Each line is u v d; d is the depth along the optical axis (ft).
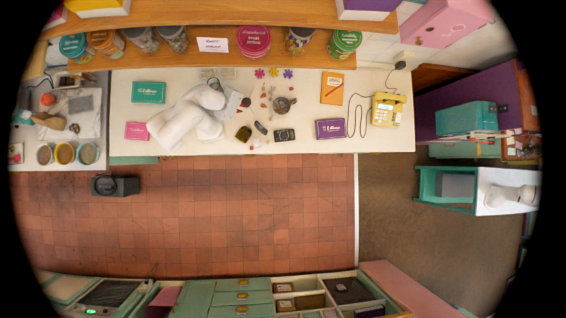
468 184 7.326
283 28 3.221
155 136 3.014
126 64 2.997
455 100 4.737
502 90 3.576
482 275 8.333
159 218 7.101
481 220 8.306
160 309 6.336
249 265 7.375
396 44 3.749
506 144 5.116
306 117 4.584
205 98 2.860
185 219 7.184
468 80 4.343
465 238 8.218
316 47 3.267
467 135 4.586
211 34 3.118
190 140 4.355
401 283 6.117
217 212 7.286
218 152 4.406
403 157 7.941
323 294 6.225
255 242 7.400
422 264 8.009
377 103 4.543
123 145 4.224
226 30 3.139
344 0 1.995
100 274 6.872
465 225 8.217
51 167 4.060
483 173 5.356
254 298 5.826
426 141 6.098
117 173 6.975
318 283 6.987
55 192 6.739
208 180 7.265
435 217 8.068
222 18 2.099
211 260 7.254
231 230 7.326
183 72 4.348
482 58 4.032
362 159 7.783
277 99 4.369
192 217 7.206
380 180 7.845
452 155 6.944
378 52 4.084
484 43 3.435
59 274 6.246
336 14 2.213
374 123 4.647
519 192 4.352
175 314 5.060
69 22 1.940
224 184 7.314
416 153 7.996
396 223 7.899
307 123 4.585
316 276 7.201
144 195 7.059
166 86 4.302
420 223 8.000
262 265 7.417
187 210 7.192
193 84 4.366
